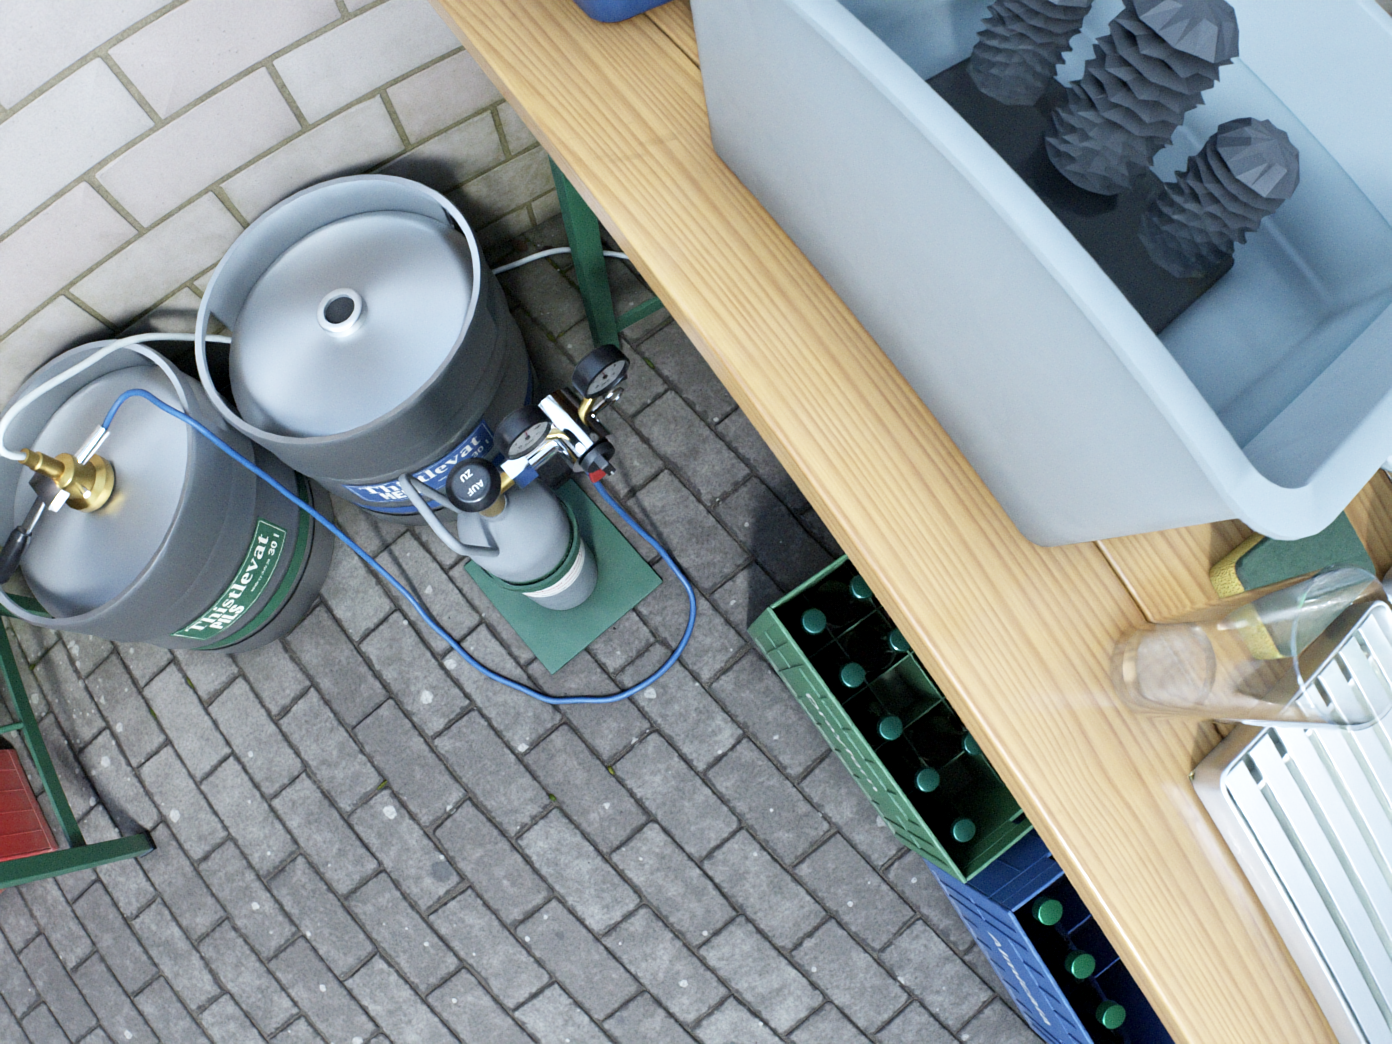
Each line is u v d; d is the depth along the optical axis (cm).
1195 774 35.3
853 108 27.6
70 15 52.1
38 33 51.2
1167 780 35.8
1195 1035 32.1
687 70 46.5
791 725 110.5
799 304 42.1
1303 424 25.1
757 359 41.1
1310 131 33.5
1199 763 35.8
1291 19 30.7
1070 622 37.9
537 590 87.1
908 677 108.1
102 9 53.8
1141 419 23.5
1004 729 36.5
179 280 90.2
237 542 87.9
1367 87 29.2
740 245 42.9
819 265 41.3
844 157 30.9
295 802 105.2
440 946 100.7
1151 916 34.0
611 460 120.0
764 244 43.0
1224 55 26.1
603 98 45.7
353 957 99.6
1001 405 32.3
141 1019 94.2
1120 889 34.4
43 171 63.3
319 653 111.2
